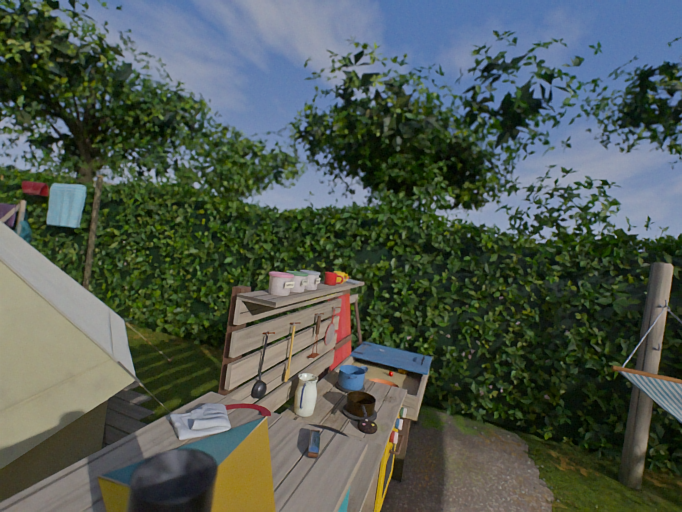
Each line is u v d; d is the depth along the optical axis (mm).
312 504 684
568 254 3249
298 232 3922
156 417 2487
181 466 488
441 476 2272
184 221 4303
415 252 3466
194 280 4217
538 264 3135
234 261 4020
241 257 4086
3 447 1268
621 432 2847
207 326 4147
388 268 3499
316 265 3756
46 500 607
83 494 631
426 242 3462
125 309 4641
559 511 2095
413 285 3362
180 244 4277
